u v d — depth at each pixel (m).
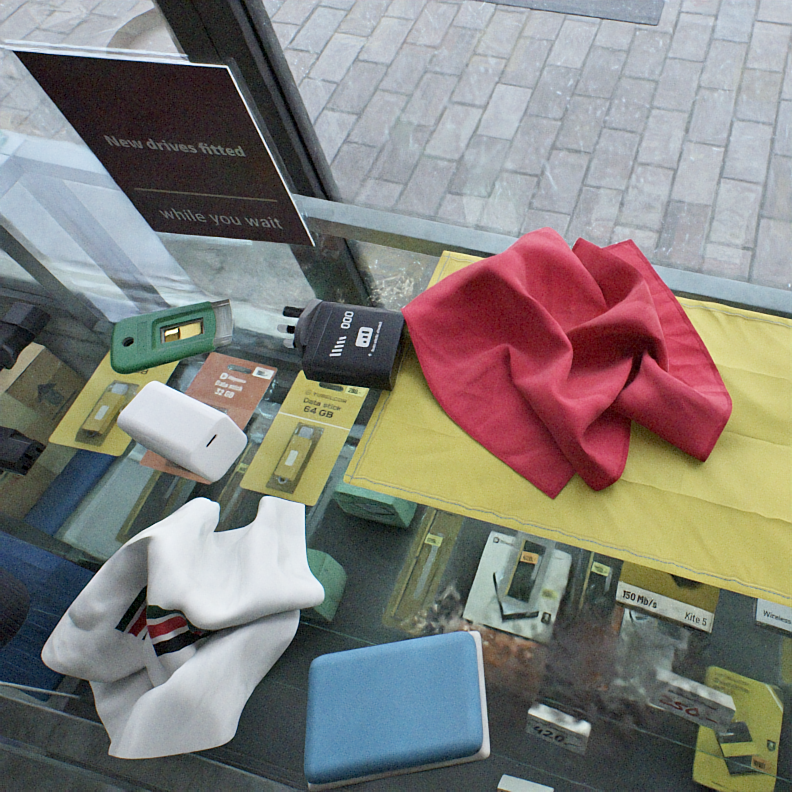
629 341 0.583
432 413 0.565
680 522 0.510
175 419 0.515
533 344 0.584
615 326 0.557
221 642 0.437
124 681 0.468
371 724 0.427
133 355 0.595
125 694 0.461
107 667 0.456
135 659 0.463
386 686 0.437
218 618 0.430
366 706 0.432
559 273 0.610
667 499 0.520
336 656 0.449
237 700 0.438
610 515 0.516
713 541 0.503
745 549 0.499
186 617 0.427
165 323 0.614
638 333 0.555
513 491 0.528
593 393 0.535
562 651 0.470
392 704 0.432
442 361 0.585
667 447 0.542
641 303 0.559
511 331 0.596
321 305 0.580
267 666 0.463
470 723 0.426
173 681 0.417
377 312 0.579
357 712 0.431
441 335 0.590
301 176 0.972
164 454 0.531
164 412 0.519
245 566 0.462
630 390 0.541
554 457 0.539
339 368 0.552
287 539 0.500
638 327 0.552
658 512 0.515
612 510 0.517
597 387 0.545
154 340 0.604
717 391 0.554
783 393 0.562
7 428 0.556
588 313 0.604
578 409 0.514
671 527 0.509
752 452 0.537
